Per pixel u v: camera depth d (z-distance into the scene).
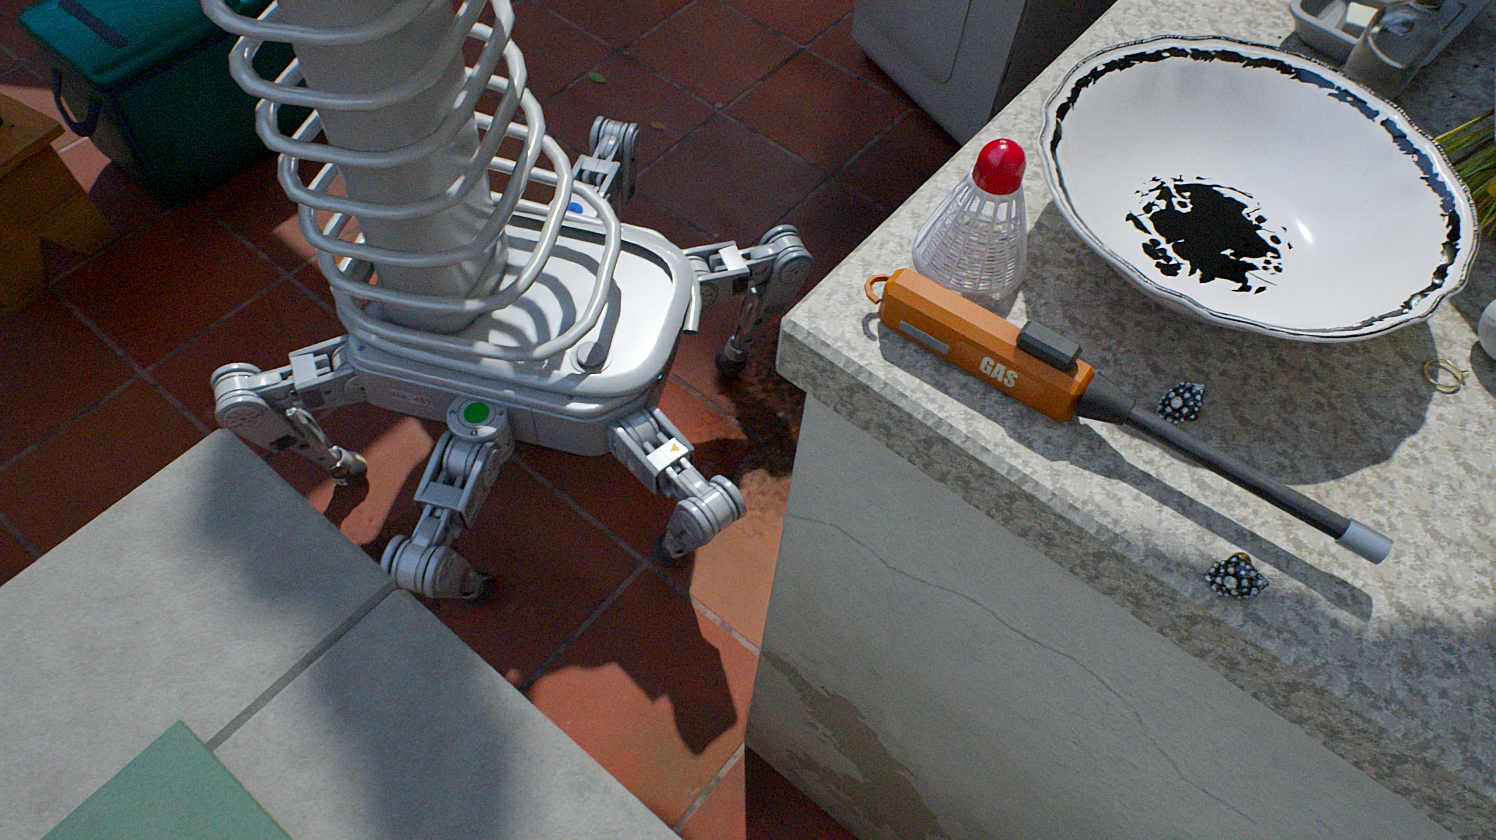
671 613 1.304
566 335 1.115
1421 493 0.509
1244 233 0.591
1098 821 0.726
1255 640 0.466
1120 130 0.606
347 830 0.472
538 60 1.897
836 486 0.660
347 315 1.140
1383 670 0.456
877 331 0.549
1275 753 0.536
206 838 0.461
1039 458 0.509
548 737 0.500
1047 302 0.567
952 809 0.901
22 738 0.488
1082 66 0.587
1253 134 0.613
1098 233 0.565
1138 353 0.550
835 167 1.776
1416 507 0.504
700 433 1.458
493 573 1.322
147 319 1.521
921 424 0.527
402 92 0.854
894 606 0.717
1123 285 0.577
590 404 1.137
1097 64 0.592
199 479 0.569
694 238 1.667
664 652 1.275
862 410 0.554
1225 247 0.584
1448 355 0.560
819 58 1.941
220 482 0.569
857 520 0.671
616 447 1.166
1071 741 0.675
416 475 1.397
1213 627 0.478
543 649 1.269
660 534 1.326
